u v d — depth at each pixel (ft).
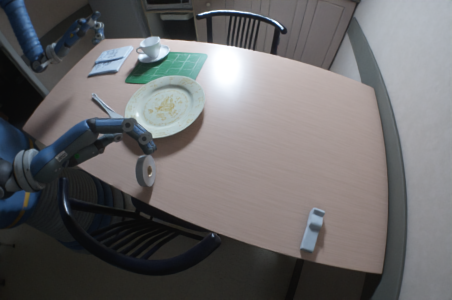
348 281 1.479
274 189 1.413
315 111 1.778
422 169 1.022
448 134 0.779
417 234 0.883
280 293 2.847
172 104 1.819
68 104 1.981
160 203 1.376
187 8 4.467
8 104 6.068
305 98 1.865
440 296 0.456
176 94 1.887
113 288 2.849
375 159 1.503
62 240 2.469
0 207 1.118
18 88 6.667
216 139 1.637
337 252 1.153
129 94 1.967
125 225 1.534
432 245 0.703
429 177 0.924
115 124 1.039
